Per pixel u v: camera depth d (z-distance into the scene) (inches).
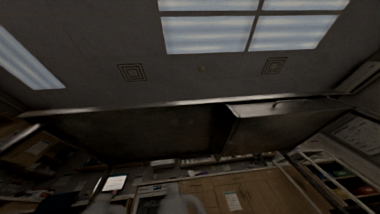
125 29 57.27
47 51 60.25
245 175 65.85
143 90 85.28
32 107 85.24
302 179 63.14
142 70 73.28
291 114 17.19
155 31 59.20
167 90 87.77
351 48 78.88
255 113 17.12
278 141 24.99
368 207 35.93
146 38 61.10
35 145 75.30
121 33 58.33
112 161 33.36
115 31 57.46
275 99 20.58
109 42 60.70
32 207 62.66
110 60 67.19
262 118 17.33
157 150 33.21
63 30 54.55
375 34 73.79
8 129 64.68
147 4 51.35
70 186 80.71
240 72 83.23
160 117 22.37
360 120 94.13
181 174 86.10
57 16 51.22
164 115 22.06
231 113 17.89
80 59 64.70
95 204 11.78
